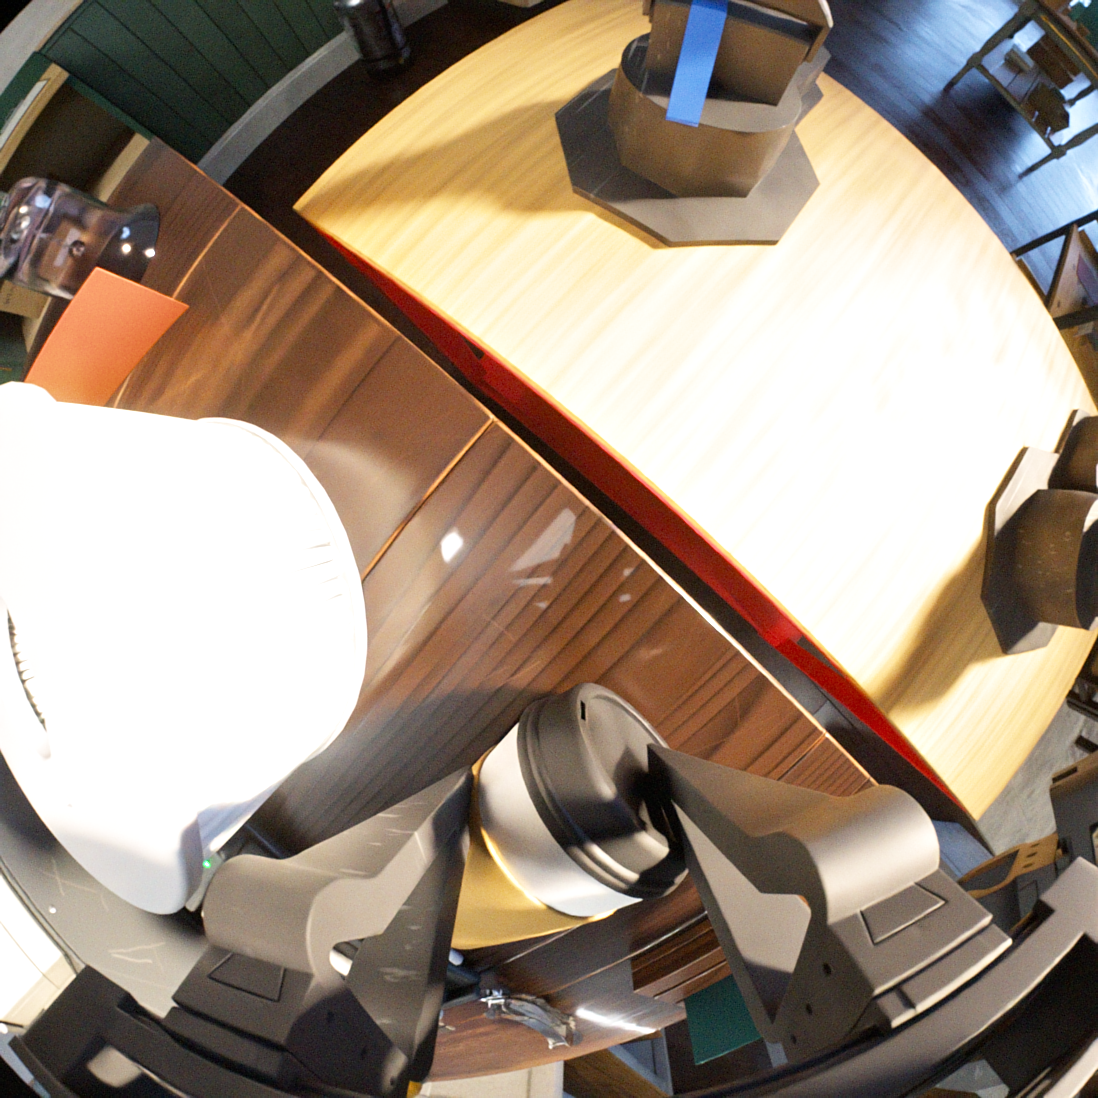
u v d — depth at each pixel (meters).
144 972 0.098
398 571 0.138
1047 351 0.253
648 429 0.276
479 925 0.091
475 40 0.856
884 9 0.695
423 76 0.882
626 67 0.167
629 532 1.056
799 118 0.229
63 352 0.087
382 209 0.257
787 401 0.271
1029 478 0.262
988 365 0.260
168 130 0.565
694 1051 0.109
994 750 0.304
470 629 0.140
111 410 0.071
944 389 0.265
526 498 0.134
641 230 0.258
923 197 0.241
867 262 0.255
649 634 0.139
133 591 0.056
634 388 0.273
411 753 0.146
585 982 0.164
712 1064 1.458
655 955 0.155
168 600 0.062
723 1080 1.527
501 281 0.265
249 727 0.080
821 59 0.179
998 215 0.876
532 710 0.111
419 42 0.852
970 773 0.307
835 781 0.146
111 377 0.122
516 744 0.099
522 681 0.141
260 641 0.087
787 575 0.285
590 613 0.138
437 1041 0.182
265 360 0.130
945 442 0.270
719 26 0.116
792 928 0.057
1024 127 0.746
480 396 1.023
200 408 0.132
